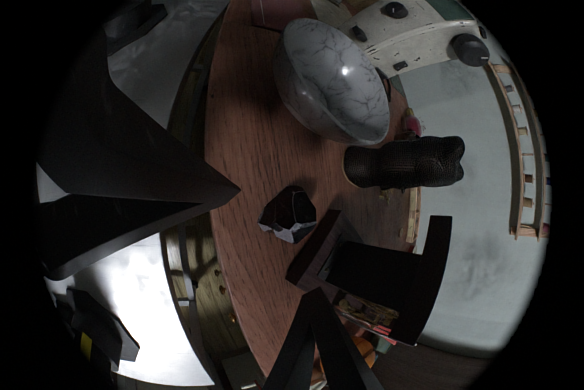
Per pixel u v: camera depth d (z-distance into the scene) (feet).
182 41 0.480
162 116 0.540
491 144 0.549
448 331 0.786
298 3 0.440
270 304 0.471
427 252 0.245
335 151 0.590
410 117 0.940
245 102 0.397
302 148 0.508
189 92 2.119
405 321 0.183
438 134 1.055
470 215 0.855
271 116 0.443
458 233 0.972
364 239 0.733
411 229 1.091
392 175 0.457
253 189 0.429
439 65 0.734
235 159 0.398
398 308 0.271
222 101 0.362
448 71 0.679
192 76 2.078
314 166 0.537
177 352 0.530
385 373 0.840
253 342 0.436
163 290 0.564
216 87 0.346
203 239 2.485
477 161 0.736
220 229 0.385
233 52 0.350
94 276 0.304
